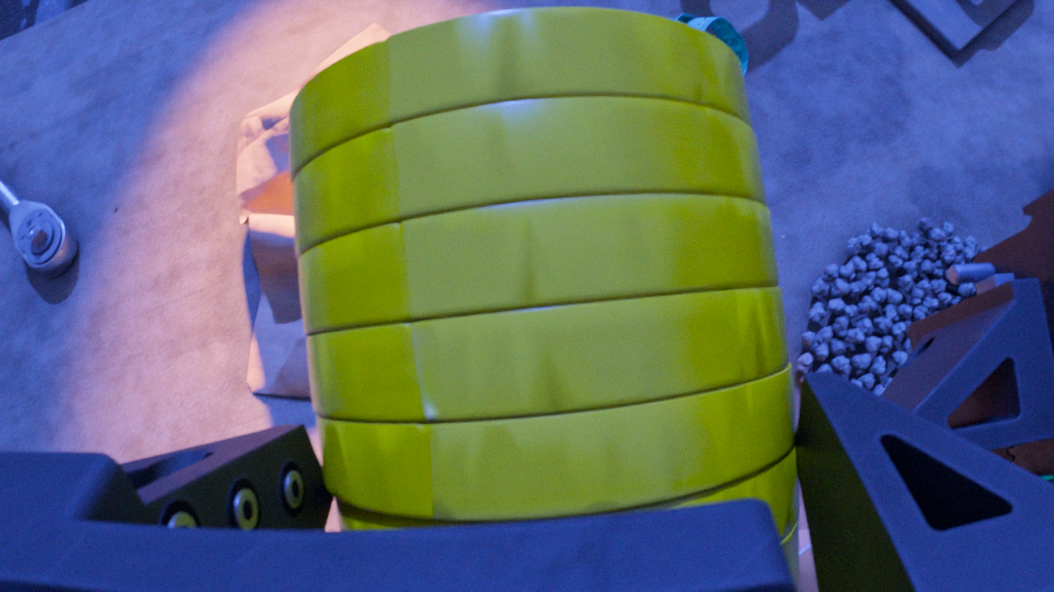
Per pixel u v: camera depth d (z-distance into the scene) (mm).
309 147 92
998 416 109
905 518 64
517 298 77
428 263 79
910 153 443
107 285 374
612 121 79
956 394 105
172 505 61
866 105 454
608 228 78
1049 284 106
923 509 75
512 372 76
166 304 373
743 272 87
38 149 405
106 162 403
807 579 325
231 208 396
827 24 480
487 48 78
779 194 421
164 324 368
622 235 78
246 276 382
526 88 78
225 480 73
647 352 78
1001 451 122
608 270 77
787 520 91
